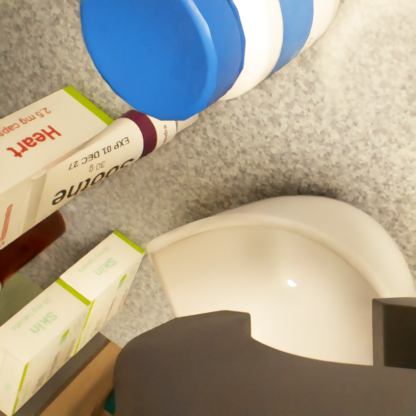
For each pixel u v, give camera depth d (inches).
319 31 9.30
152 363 3.71
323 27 9.37
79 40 12.48
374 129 10.70
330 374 3.46
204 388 3.31
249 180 12.64
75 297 13.82
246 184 12.74
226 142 12.33
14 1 12.65
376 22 9.61
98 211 15.44
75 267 14.30
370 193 11.51
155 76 7.26
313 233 8.86
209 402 3.13
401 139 10.58
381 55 9.88
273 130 11.65
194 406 3.08
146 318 17.27
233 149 12.35
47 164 11.75
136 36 7.05
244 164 12.45
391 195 11.33
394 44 9.68
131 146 10.45
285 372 3.51
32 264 18.30
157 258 9.91
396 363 5.49
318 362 3.65
